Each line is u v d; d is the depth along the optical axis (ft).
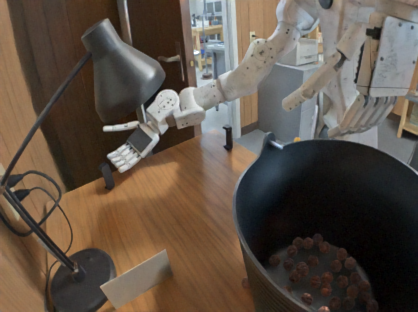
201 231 1.891
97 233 1.935
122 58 1.081
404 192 1.086
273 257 1.518
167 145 4.945
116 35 1.081
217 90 2.486
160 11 3.191
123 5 4.720
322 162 1.439
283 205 1.523
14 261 1.179
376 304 1.086
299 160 1.449
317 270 1.457
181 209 2.119
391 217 1.169
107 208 2.198
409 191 1.054
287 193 1.504
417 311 0.664
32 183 2.136
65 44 4.360
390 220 1.176
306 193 1.525
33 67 3.856
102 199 2.315
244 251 0.869
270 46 2.283
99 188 2.472
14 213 1.420
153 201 2.237
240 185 1.154
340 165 1.400
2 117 1.705
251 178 1.281
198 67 18.380
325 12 1.792
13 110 2.088
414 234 0.980
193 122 2.659
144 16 3.874
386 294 1.084
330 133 1.007
